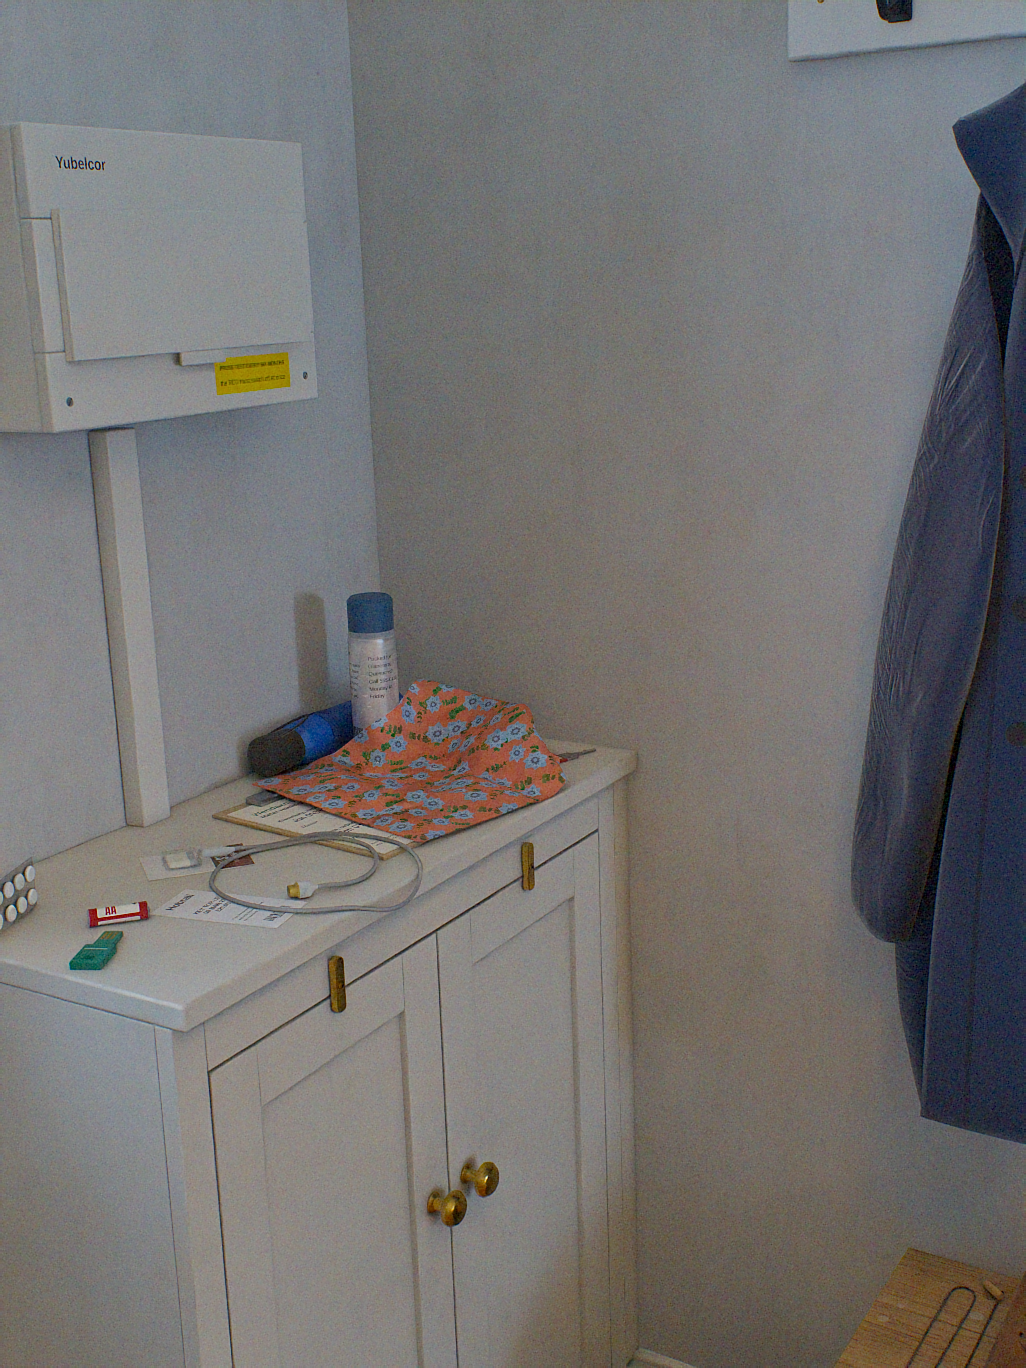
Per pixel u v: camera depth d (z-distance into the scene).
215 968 1.282
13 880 1.387
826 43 1.517
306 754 1.785
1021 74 1.454
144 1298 1.316
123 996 1.248
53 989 1.290
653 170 1.656
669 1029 1.881
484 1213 1.671
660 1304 1.978
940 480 1.472
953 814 1.519
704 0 1.589
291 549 1.810
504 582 1.863
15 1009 1.321
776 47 1.563
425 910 1.508
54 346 1.381
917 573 1.504
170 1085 1.243
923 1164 1.748
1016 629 1.436
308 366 1.667
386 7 1.776
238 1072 1.300
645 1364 1.992
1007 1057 1.539
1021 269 1.381
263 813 1.634
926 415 1.502
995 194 1.413
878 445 1.597
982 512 1.417
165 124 1.586
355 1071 1.451
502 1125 1.685
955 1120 1.584
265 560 1.774
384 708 1.779
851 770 1.689
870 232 1.555
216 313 1.528
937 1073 1.581
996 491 1.405
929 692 1.488
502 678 1.894
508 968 1.664
